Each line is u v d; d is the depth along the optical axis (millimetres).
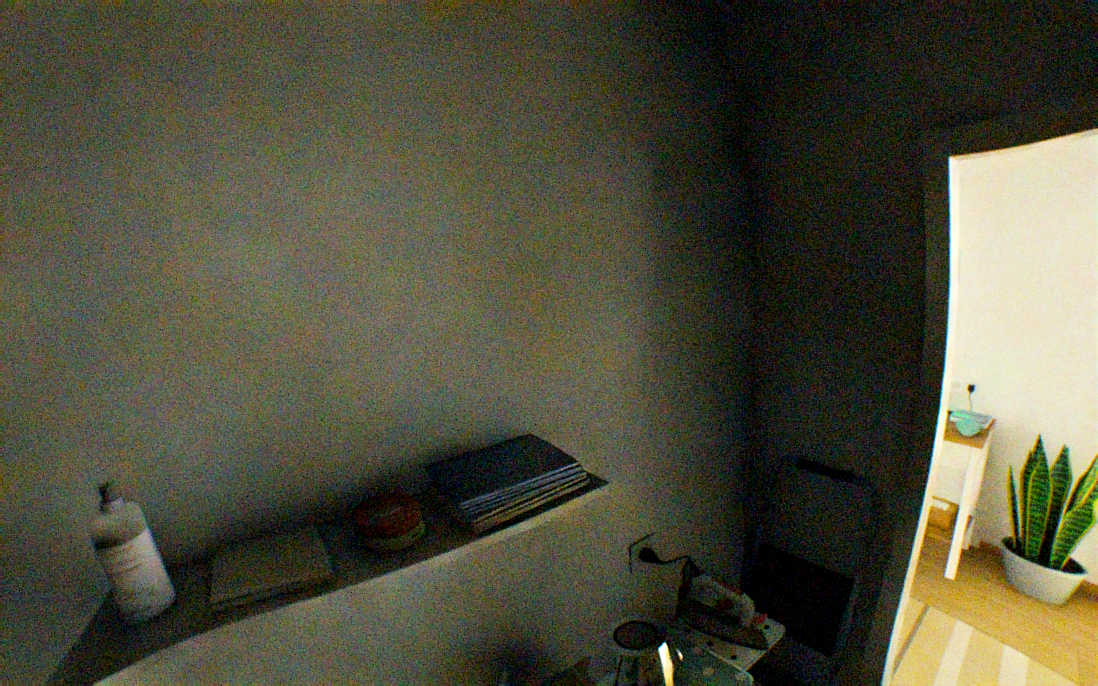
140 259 562
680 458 1250
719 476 1365
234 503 677
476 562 947
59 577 545
